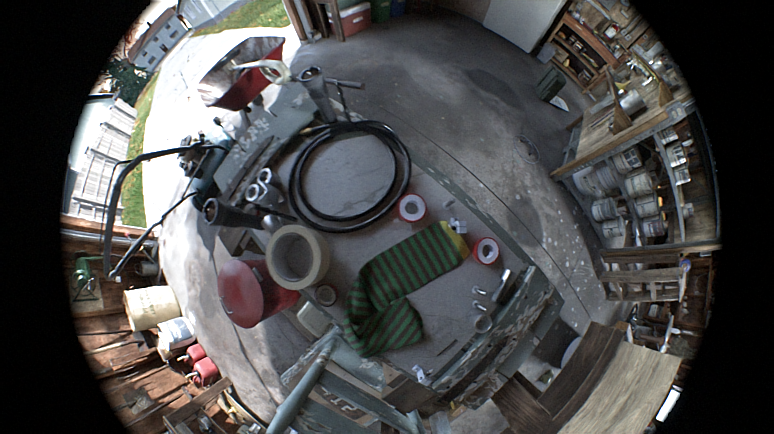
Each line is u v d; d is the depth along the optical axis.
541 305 0.296
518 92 1.136
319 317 0.458
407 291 0.318
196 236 1.017
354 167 0.343
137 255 0.733
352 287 0.307
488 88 1.130
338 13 0.854
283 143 0.333
